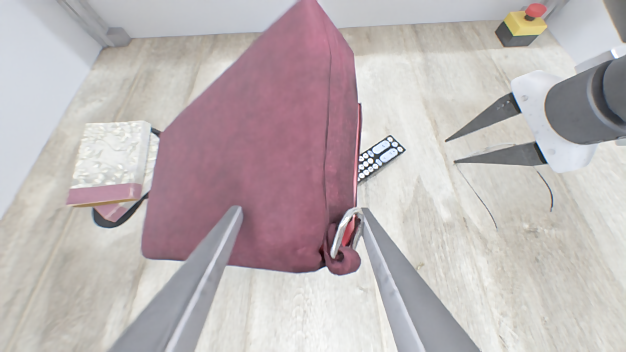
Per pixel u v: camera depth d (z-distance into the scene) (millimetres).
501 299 329
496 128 460
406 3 573
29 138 464
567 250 354
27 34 466
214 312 337
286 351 313
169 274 363
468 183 387
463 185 409
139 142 412
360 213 86
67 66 540
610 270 339
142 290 354
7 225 412
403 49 579
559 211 381
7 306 352
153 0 556
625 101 139
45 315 345
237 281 354
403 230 378
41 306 350
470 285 339
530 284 336
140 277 363
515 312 321
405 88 519
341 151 91
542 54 549
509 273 343
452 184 411
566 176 408
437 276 346
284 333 322
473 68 538
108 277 365
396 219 387
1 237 402
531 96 200
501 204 391
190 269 64
